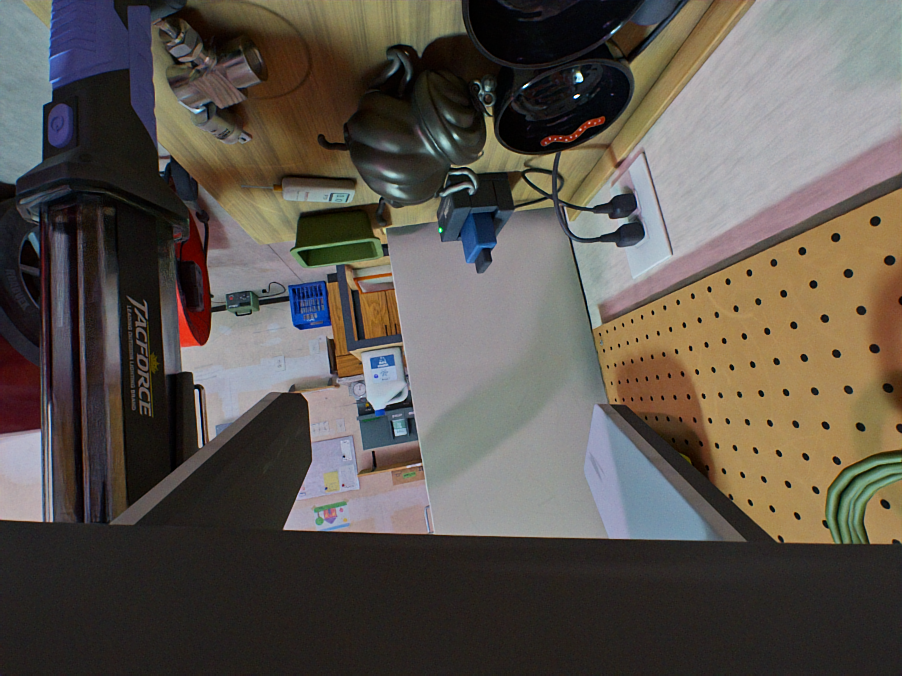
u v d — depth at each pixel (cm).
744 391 38.2
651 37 38.1
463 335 70.3
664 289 51.1
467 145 36.0
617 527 8.7
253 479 7.2
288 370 371.1
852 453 29.3
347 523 352.2
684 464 7.4
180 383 19.8
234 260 286.8
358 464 361.7
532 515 65.9
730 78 36.8
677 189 45.9
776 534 37.1
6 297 157.5
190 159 44.0
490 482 66.3
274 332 376.1
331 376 373.3
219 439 7.5
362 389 336.4
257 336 374.1
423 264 72.0
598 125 41.7
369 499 357.2
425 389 68.1
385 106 35.5
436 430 67.1
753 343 36.3
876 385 27.0
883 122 26.1
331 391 371.0
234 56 30.5
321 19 31.4
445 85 33.9
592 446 10.4
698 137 41.6
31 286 178.8
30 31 113.5
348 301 186.4
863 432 28.3
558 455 68.0
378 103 35.6
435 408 67.7
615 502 8.9
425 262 72.1
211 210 220.3
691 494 6.5
